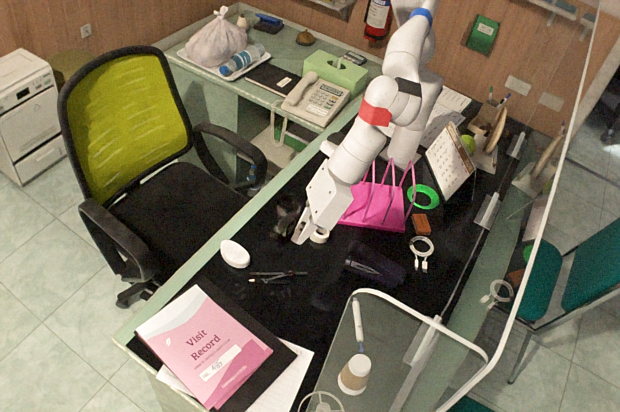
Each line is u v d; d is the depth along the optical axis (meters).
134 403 1.624
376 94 0.808
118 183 1.632
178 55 1.826
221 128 1.724
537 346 2.013
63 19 2.332
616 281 1.319
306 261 1.244
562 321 1.497
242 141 1.691
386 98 0.806
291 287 1.184
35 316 1.779
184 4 3.123
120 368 1.702
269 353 1.042
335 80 1.779
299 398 0.996
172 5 3.025
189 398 0.970
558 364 1.962
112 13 2.615
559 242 2.470
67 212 2.151
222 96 1.855
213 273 1.179
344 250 1.286
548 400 1.840
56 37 2.353
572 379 1.918
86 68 1.342
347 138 0.875
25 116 2.008
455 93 1.900
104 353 1.730
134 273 1.503
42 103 2.062
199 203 1.732
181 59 1.844
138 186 1.759
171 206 1.706
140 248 1.341
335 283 1.210
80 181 1.430
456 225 1.406
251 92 1.747
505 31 2.702
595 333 2.096
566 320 1.485
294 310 1.142
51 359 1.674
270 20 2.084
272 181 1.434
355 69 1.799
